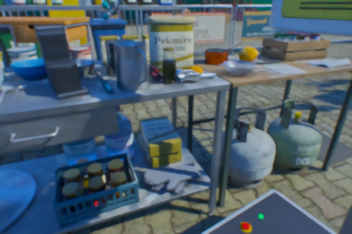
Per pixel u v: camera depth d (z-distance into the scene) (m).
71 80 0.814
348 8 0.345
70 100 0.789
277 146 1.567
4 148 0.748
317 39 1.474
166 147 1.296
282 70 1.217
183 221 1.267
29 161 1.402
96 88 0.903
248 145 1.377
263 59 1.476
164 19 0.995
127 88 0.864
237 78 1.094
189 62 1.111
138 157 1.439
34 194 1.158
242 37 5.474
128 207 1.084
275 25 0.453
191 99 1.544
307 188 1.498
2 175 1.256
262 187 1.503
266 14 5.453
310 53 1.449
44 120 0.760
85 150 1.287
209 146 1.938
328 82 3.543
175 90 0.884
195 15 4.850
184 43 1.059
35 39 1.956
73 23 2.030
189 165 1.282
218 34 5.217
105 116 0.832
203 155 1.828
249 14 5.297
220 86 0.952
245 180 1.429
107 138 1.324
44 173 1.302
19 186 1.178
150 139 1.324
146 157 1.422
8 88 0.894
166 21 0.998
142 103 2.792
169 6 1.201
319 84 3.464
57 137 0.798
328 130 2.188
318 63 1.327
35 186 1.190
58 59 0.853
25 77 0.968
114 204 1.057
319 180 1.564
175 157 1.363
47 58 0.831
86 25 2.349
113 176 1.087
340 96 2.999
